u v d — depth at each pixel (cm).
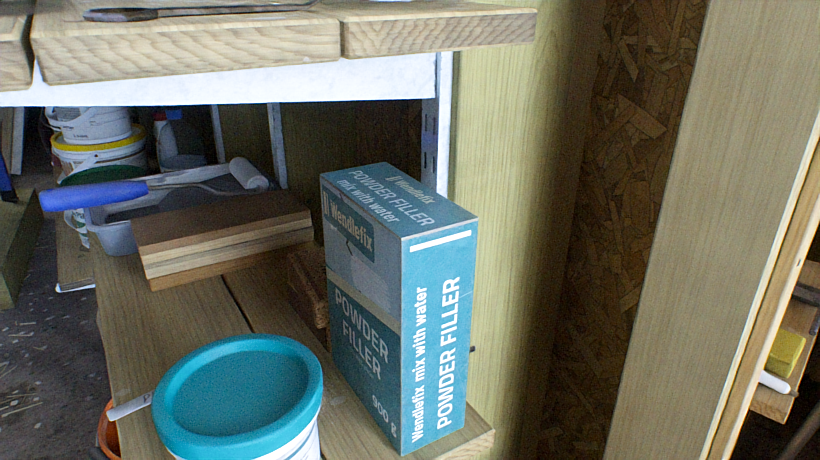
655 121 49.1
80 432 114.1
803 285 69.6
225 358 40.9
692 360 41.6
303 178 84.7
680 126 36.8
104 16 22.0
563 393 68.7
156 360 51.8
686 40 44.9
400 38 26.6
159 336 55.1
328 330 51.7
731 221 36.5
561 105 47.1
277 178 84.8
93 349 138.3
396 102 88.7
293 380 38.8
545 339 66.8
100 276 65.4
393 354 38.6
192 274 64.0
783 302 41.5
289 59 24.1
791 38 31.2
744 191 35.4
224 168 87.1
